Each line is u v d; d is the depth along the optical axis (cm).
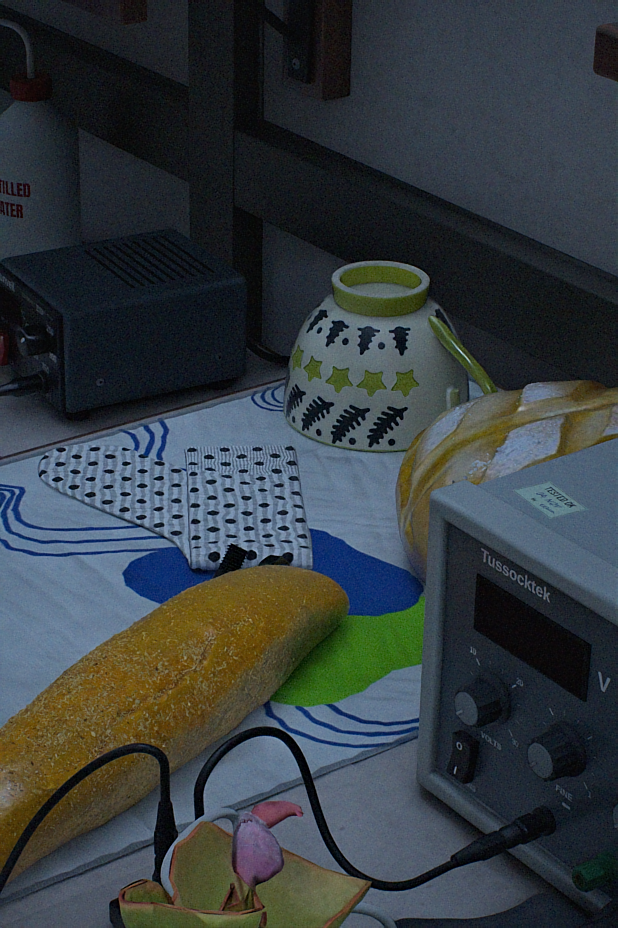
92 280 151.6
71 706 95.5
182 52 168.1
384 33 146.4
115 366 150.2
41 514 123.4
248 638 102.6
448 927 89.1
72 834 93.8
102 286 150.6
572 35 131.0
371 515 123.9
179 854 62.8
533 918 90.5
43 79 171.1
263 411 136.4
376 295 129.7
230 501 123.7
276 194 157.7
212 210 165.5
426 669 95.9
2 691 106.2
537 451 112.4
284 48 152.0
